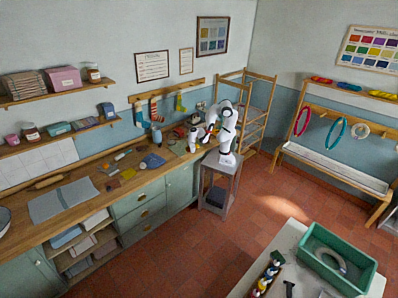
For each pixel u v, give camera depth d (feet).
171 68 7.734
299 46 8.853
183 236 7.995
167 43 7.146
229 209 9.161
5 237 4.605
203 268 7.018
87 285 6.441
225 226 8.431
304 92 9.228
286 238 5.147
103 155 7.230
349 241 8.013
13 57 4.548
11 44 4.431
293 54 9.154
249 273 4.427
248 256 7.418
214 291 6.441
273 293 4.117
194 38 7.857
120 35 5.951
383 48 6.931
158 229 8.209
